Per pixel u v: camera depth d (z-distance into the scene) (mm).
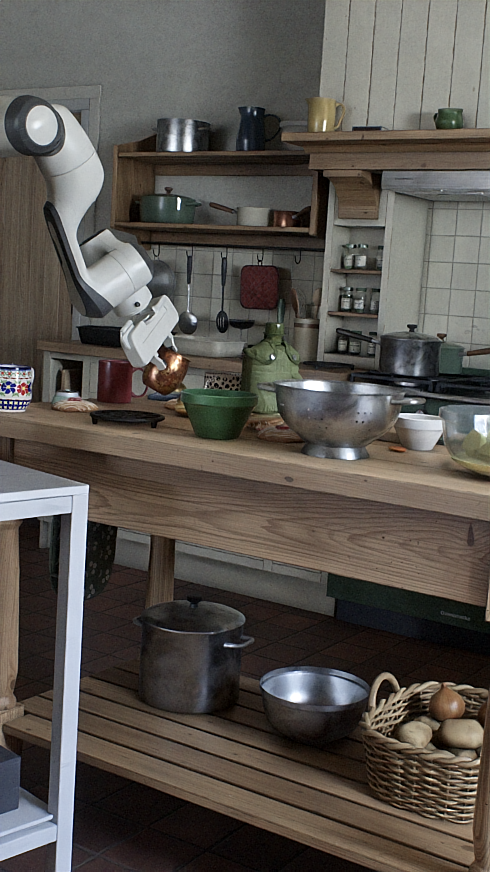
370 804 2119
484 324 4262
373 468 1888
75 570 1950
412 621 3906
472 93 3774
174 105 4982
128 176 4908
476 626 3706
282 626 3943
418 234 4314
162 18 4984
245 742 2369
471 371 4254
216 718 2490
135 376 4462
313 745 2378
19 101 1921
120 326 5235
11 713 2403
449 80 3815
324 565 1929
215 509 2045
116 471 2166
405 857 1927
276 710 2341
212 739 2373
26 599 4065
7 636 2374
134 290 2256
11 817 1989
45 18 5354
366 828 2023
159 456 2041
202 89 4895
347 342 4334
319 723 2311
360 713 2364
